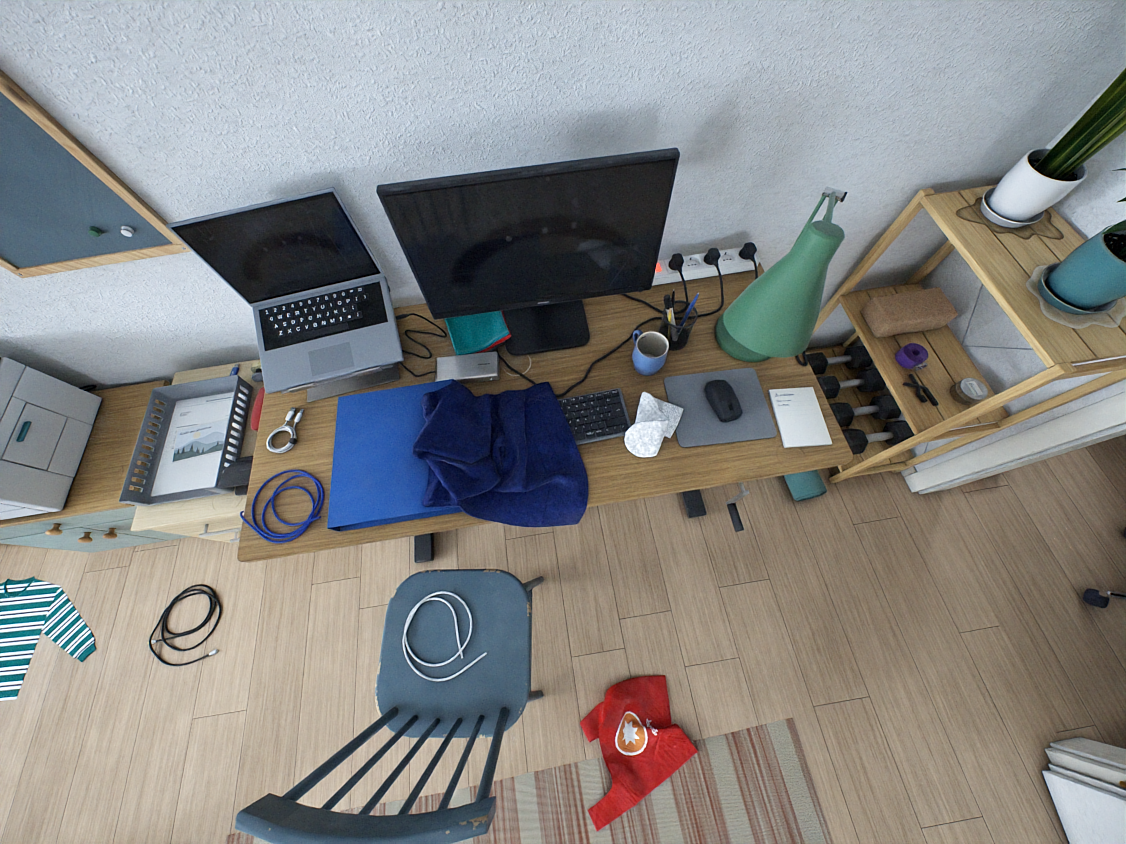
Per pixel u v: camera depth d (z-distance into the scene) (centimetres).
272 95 69.3
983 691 130.7
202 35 61.2
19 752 137.3
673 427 93.7
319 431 99.0
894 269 138.9
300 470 94.6
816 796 122.2
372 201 89.1
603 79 74.7
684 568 150.8
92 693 143.6
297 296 97.0
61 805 130.7
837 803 121.4
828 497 158.7
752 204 105.3
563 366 103.1
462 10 63.2
